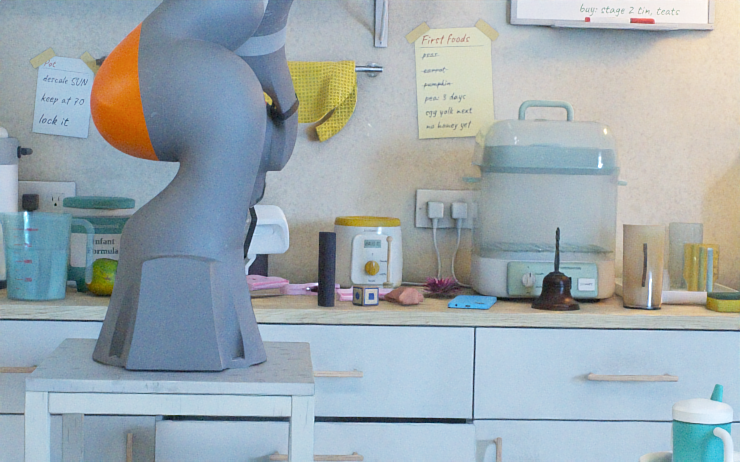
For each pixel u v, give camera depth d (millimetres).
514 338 3011
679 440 2059
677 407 2062
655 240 3099
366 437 2948
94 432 2970
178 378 2300
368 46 3432
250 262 3060
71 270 3251
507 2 3446
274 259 3446
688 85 3483
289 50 3422
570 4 3445
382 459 2952
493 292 3190
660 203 3494
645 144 3484
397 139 3448
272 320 2975
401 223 3459
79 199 3234
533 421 3023
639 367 3030
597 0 3449
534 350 3015
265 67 2818
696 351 3035
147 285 2344
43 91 3392
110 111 2412
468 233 3470
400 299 3057
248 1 2547
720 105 3490
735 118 3494
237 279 2443
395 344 2997
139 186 3418
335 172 3443
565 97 3467
